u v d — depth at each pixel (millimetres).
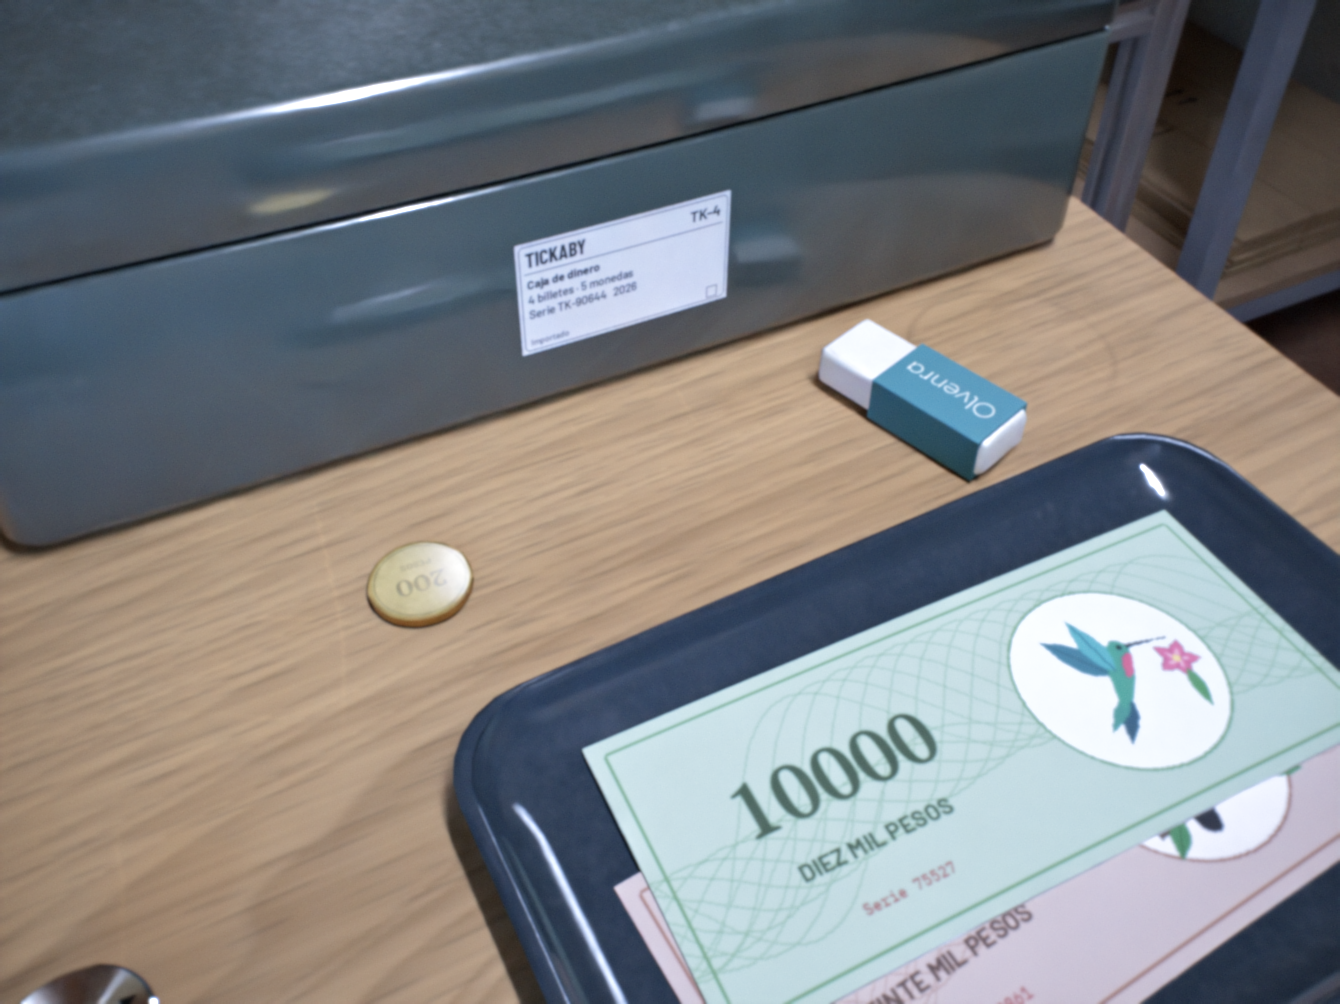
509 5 304
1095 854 248
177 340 286
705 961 231
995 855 247
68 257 265
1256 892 245
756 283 355
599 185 313
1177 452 321
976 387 336
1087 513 315
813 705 271
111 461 296
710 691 274
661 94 307
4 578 300
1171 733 268
